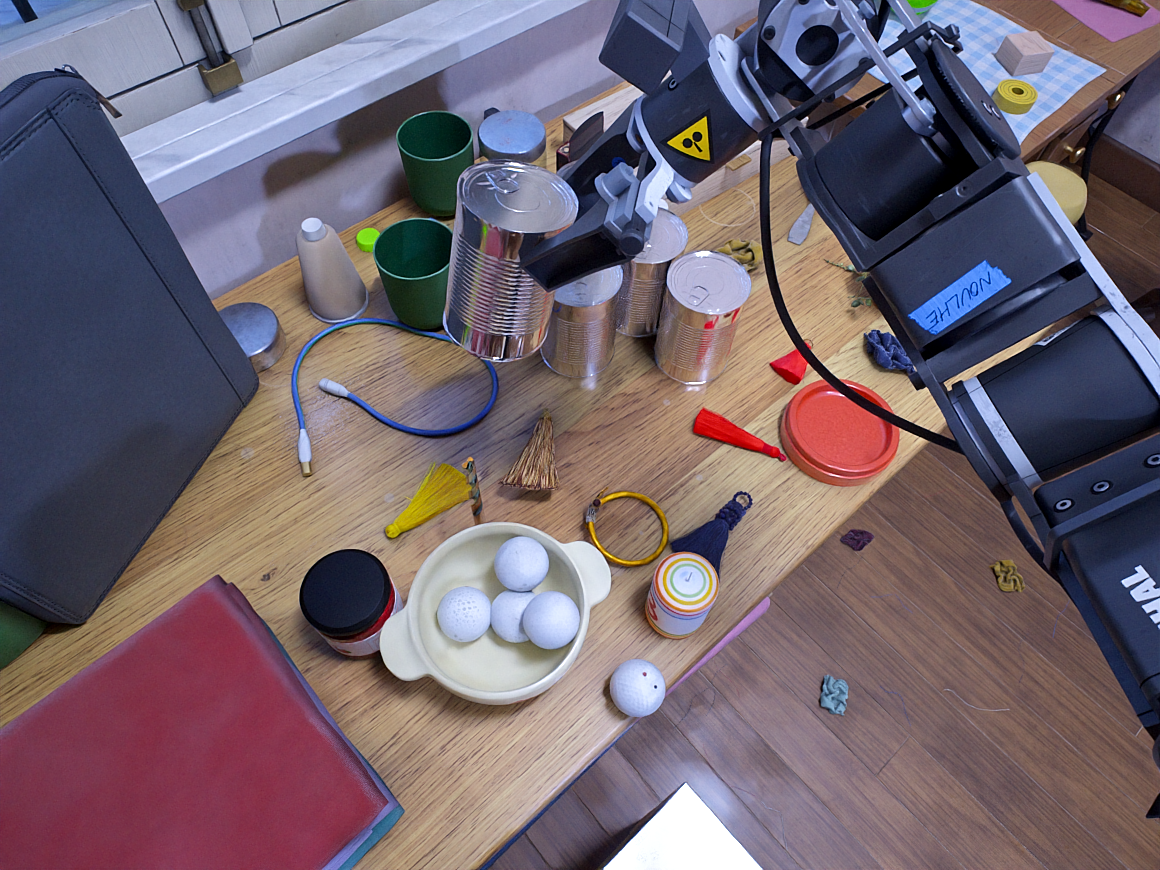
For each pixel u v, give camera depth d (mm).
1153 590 242
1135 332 306
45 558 555
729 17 1134
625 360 775
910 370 768
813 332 801
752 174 918
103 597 631
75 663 606
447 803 563
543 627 553
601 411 742
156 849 471
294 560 655
